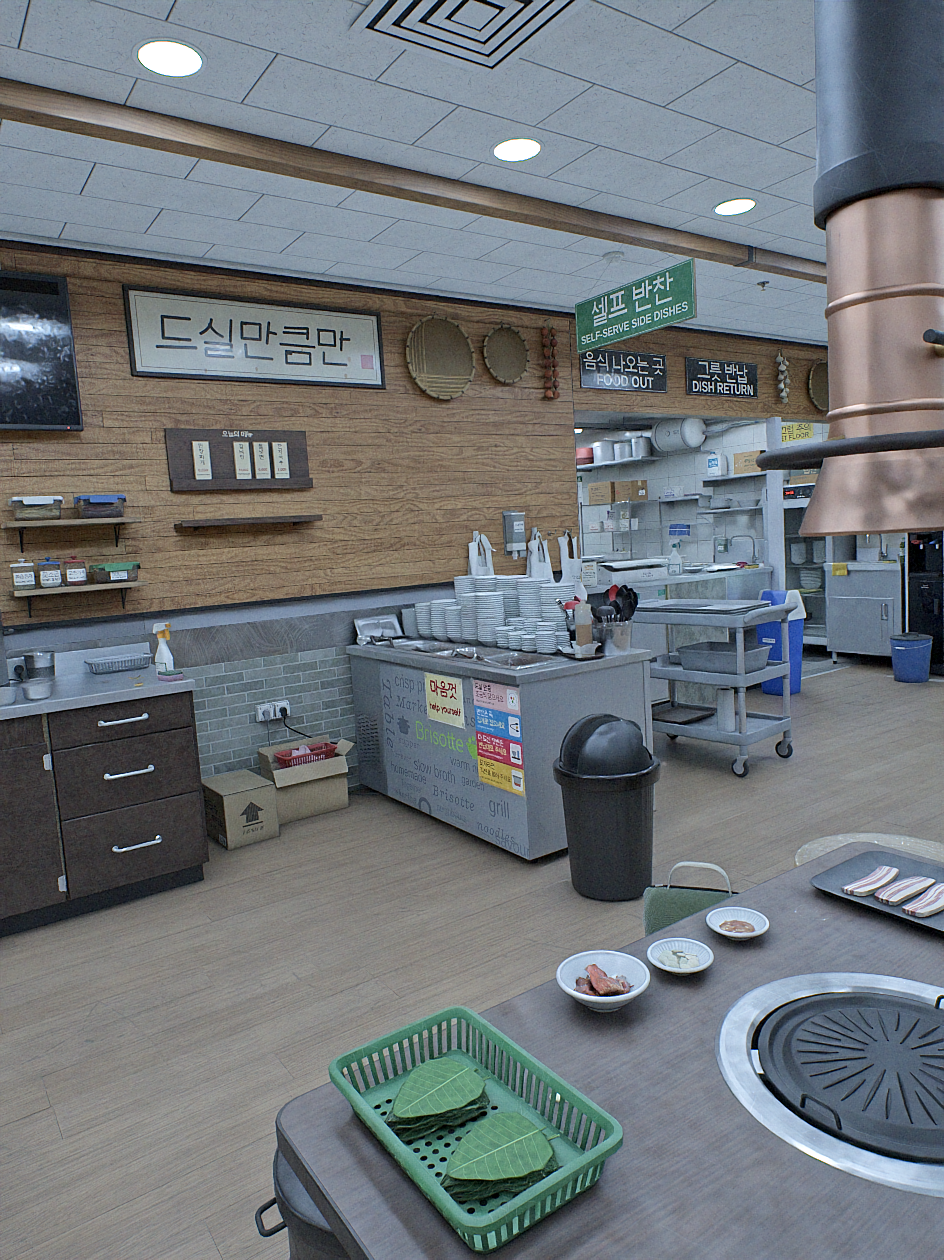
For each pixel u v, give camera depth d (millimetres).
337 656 4479
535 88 2565
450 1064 963
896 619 6906
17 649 3609
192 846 3362
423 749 3942
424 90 2538
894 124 794
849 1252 720
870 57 796
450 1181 805
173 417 3896
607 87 2587
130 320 3747
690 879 3174
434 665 3734
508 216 3393
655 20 2256
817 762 4555
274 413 4172
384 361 4506
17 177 2940
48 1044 2357
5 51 2213
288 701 4331
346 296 4360
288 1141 898
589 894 3048
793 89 2671
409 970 2637
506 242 3915
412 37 2236
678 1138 866
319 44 2269
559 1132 871
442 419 4735
